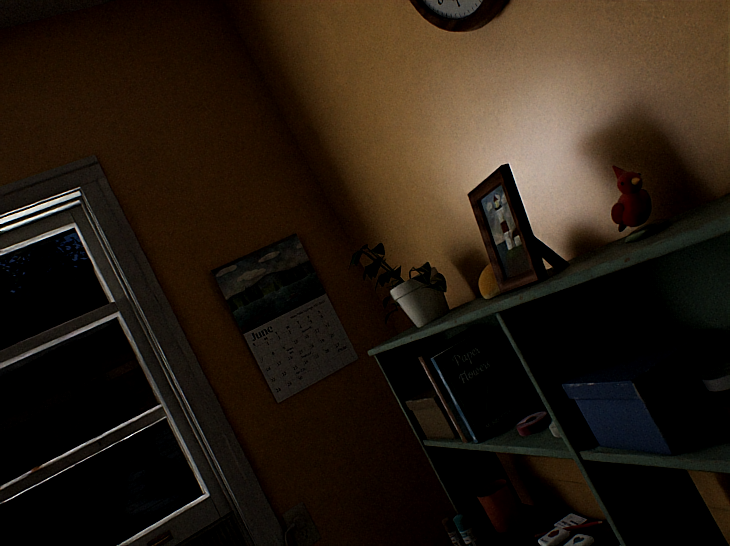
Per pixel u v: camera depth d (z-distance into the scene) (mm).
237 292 1725
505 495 1430
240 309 1719
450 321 1072
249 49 1927
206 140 1829
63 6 1763
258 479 1645
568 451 946
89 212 1718
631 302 911
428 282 1205
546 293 800
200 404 1634
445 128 1196
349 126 1552
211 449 1618
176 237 1734
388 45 1244
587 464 922
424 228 1441
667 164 800
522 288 919
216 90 1877
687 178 784
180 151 1797
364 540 1690
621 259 660
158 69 1837
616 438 845
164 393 1680
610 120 849
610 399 816
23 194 1627
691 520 953
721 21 666
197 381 1643
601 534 1208
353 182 1677
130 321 1698
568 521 1280
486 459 1549
